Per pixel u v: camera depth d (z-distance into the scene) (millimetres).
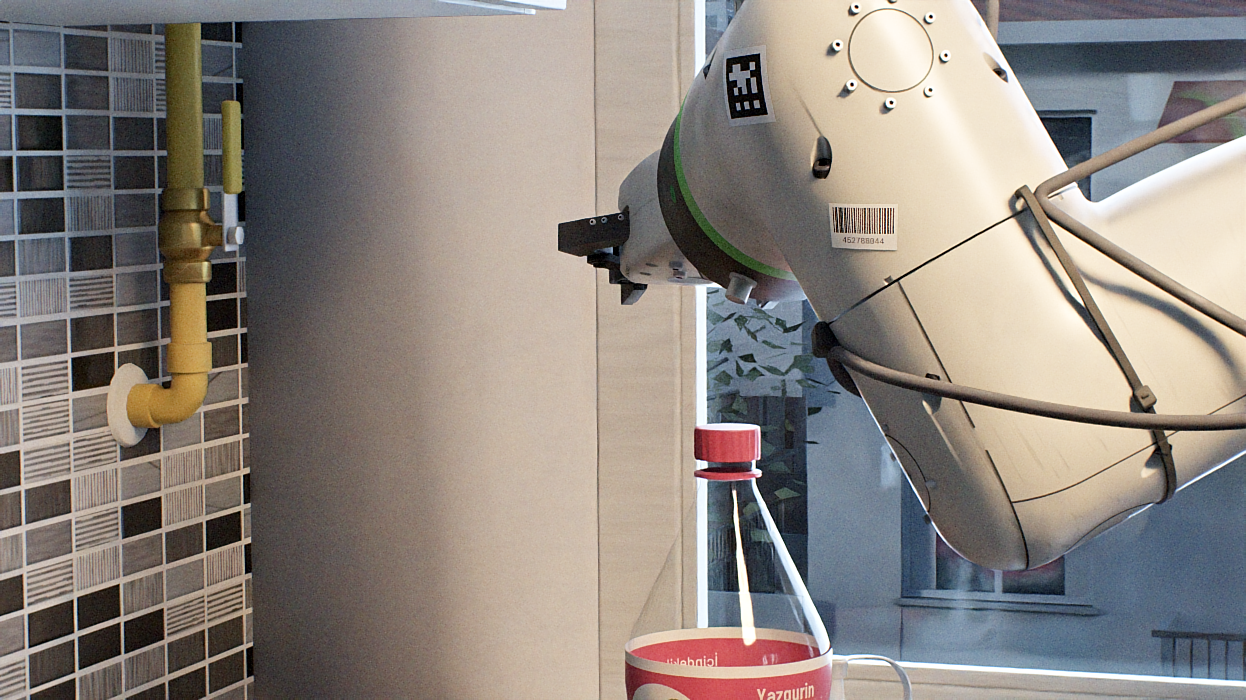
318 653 1816
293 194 1795
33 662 1555
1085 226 873
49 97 1560
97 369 1620
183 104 1617
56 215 1570
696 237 1027
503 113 1741
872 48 882
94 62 1609
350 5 1372
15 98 1524
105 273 1627
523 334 1748
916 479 910
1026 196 873
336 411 1798
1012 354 872
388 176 1771
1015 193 880
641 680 1342
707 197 977
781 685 1323
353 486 1798
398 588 1793
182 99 1616
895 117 879
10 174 1520
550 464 1749
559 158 1730
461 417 1768
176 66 1615
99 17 1474
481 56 1743
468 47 1745
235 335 1798
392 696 1801
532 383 1749
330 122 1782
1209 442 890
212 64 1758
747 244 981
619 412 1763
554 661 1760
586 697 1761
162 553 1704
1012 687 1696
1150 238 888
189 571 1740
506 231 1747
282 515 1817
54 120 1566
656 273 1137
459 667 1783
